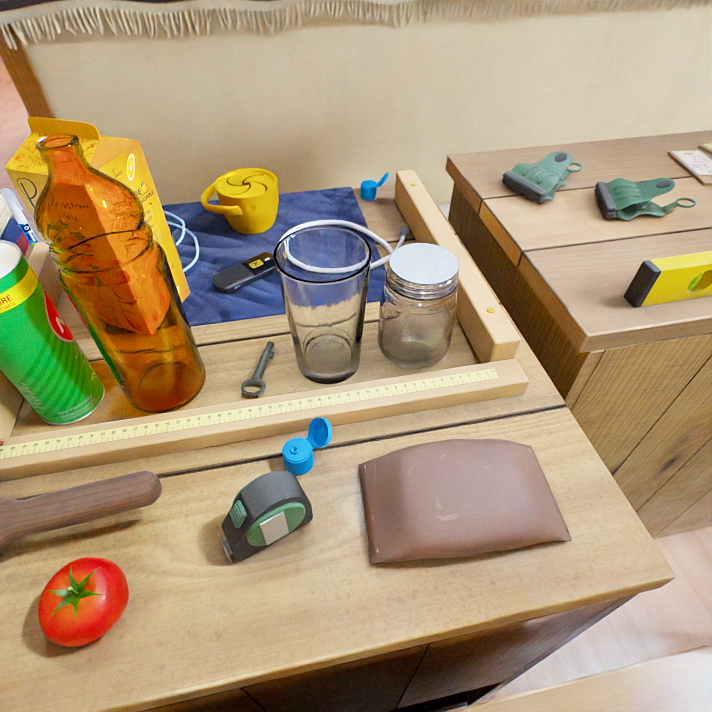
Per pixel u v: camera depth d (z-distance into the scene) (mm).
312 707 501
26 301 388
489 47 1750
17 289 378
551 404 498
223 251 690
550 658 1042
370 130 1885
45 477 442
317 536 403
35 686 331
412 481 396
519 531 372
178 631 354
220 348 556
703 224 664
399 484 398
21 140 2938
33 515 364
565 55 1825
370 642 349
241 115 1751
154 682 332
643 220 671
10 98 3444
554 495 428
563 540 390
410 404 478
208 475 443
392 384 488
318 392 482
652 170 777
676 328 535
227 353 550
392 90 1792
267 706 439
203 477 442
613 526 408
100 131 1697
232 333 573
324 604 367
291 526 386
